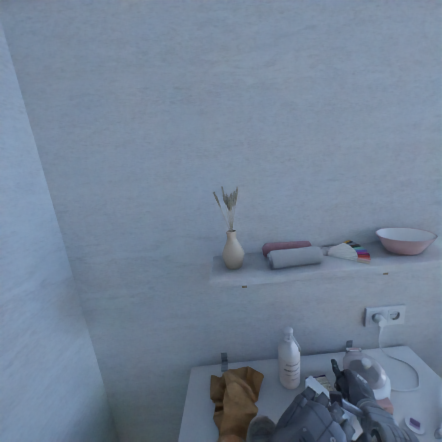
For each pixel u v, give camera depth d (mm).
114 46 573
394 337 835
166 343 801
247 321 792
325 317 801
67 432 649
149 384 842
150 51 579
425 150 670
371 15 580
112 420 869
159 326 782
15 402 510
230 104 618
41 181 632
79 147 629
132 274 730
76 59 577
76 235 690
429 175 690
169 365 825
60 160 635
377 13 579
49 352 611
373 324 803
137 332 784
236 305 774
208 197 678
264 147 649
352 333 823
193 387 735
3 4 543
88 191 659
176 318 777
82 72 585
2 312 498
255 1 562
